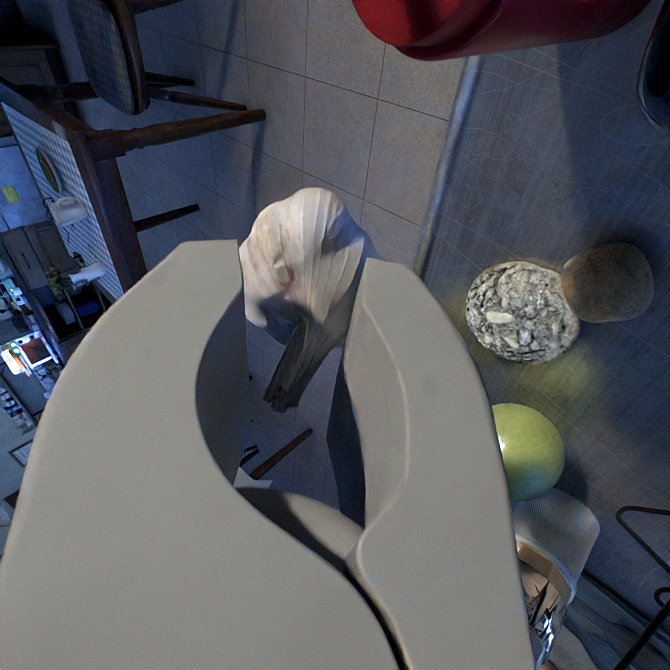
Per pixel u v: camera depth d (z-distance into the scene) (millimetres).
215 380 86
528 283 295
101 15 1257
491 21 114
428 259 363
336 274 125
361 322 94
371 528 57
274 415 3068
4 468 4771
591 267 239
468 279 344
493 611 53
